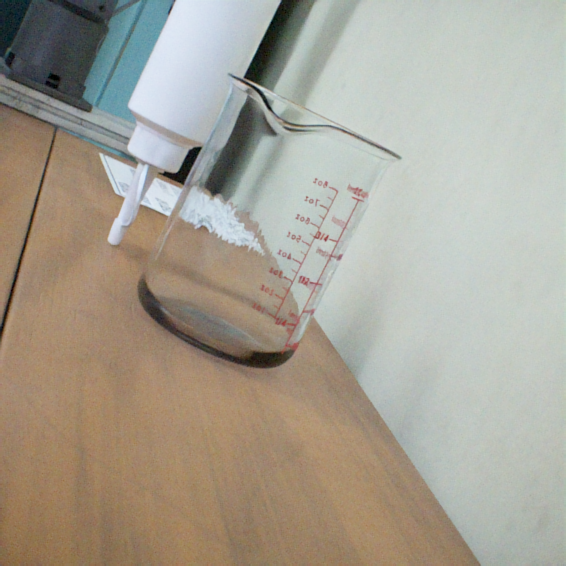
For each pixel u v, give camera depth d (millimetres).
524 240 448
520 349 412
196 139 525
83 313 408
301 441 383
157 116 518
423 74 664
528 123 493
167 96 517
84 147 828
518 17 560
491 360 430
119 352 383
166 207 733
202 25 512
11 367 321
